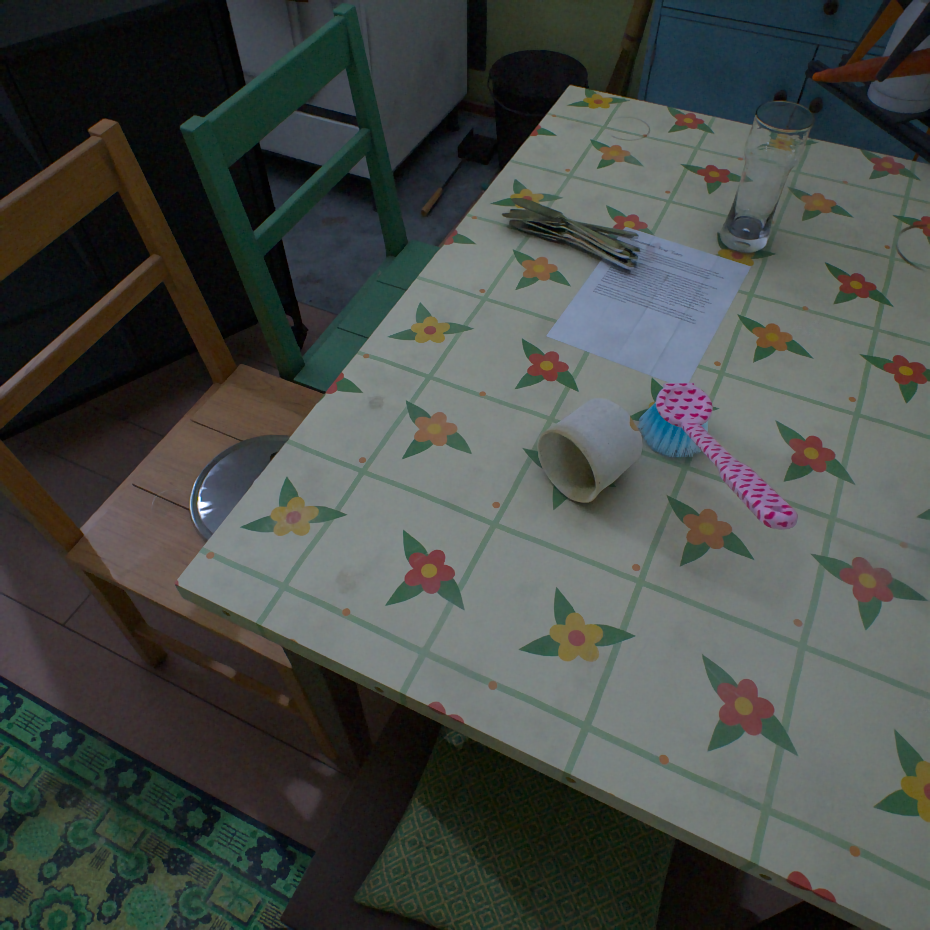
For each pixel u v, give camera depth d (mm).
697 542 711
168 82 1319
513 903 761
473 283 938
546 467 750
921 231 991
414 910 770
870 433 788
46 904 1194
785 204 1029
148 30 1248
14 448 1754
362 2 1795
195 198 1488
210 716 1375
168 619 1491
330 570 698
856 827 563
